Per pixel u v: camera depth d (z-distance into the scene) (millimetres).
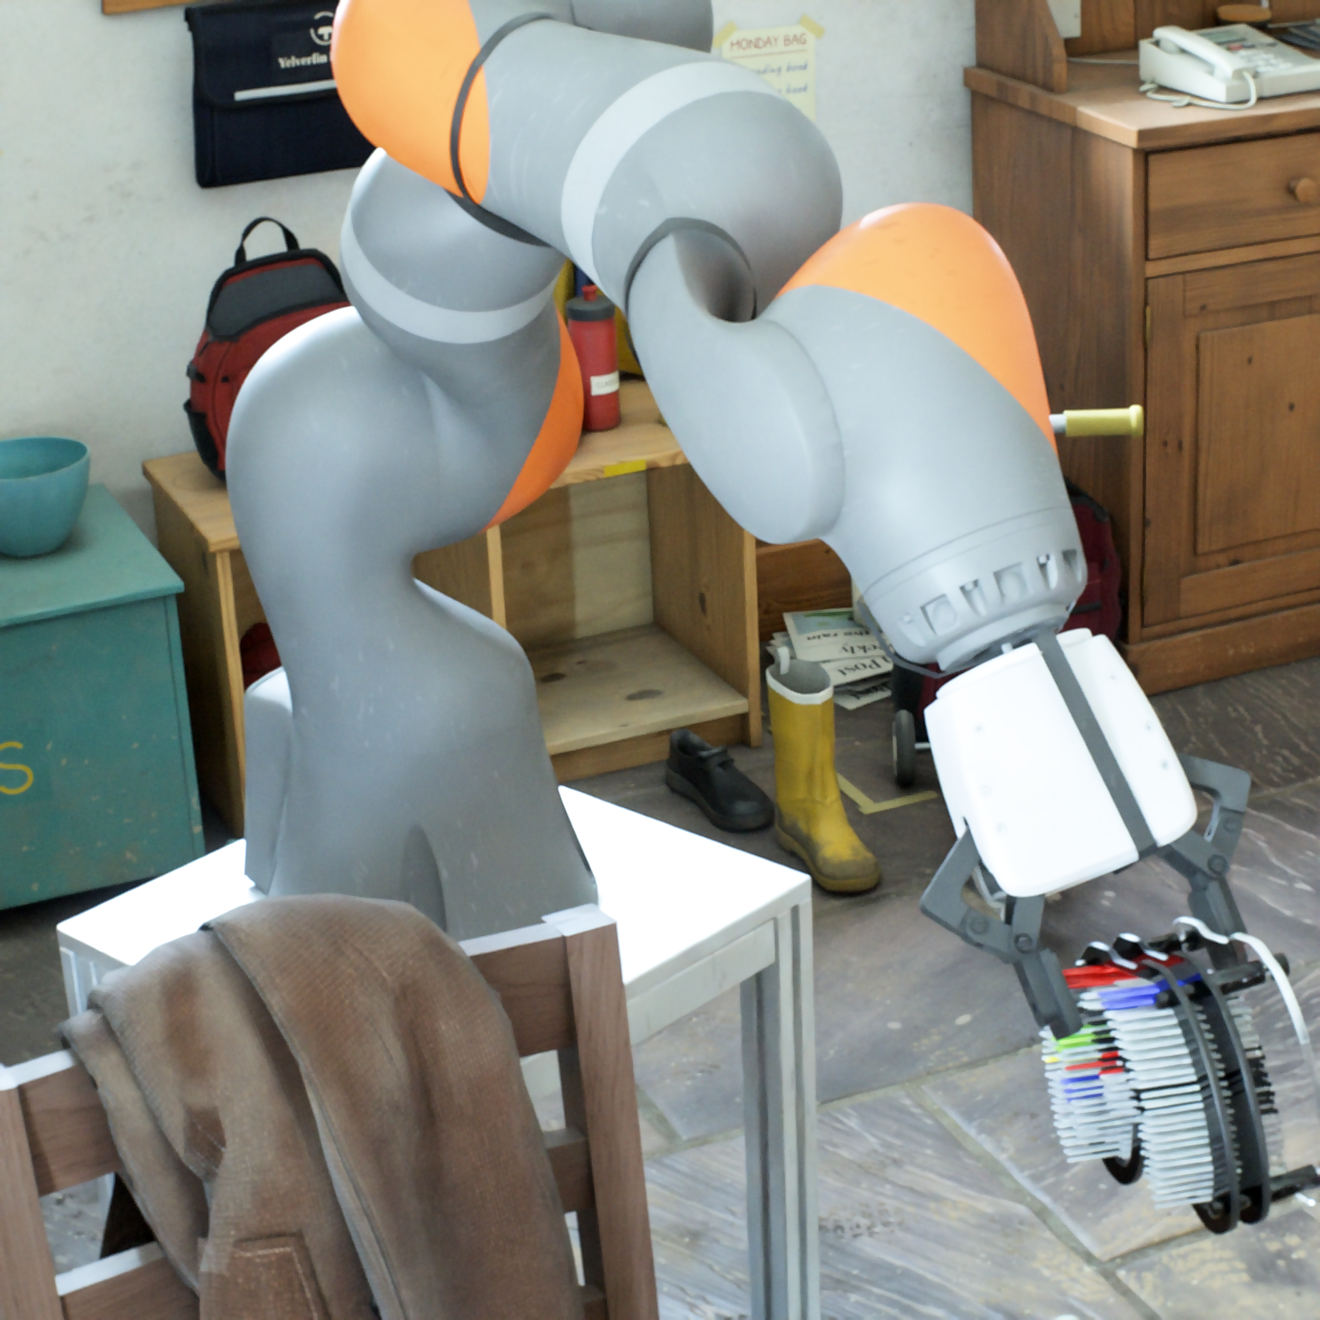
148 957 1643
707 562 4231
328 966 1612
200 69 3835
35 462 3848
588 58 1490
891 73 4351
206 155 3902
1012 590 1306
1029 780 1309
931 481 1306
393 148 1579
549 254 1746
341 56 1584
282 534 1932
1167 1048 1260
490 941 1723
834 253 1339
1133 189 4022
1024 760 1310
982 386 1312
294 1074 1590
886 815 3999
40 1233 1610
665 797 4085
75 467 3718
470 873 2018
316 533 1925
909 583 1316
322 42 3888
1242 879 3774
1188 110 4054
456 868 2015
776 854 3909
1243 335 4183
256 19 3844
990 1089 3335
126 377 4036
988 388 1314
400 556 1957
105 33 3855
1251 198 4102
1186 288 4112
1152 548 4241
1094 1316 2917
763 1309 2279
